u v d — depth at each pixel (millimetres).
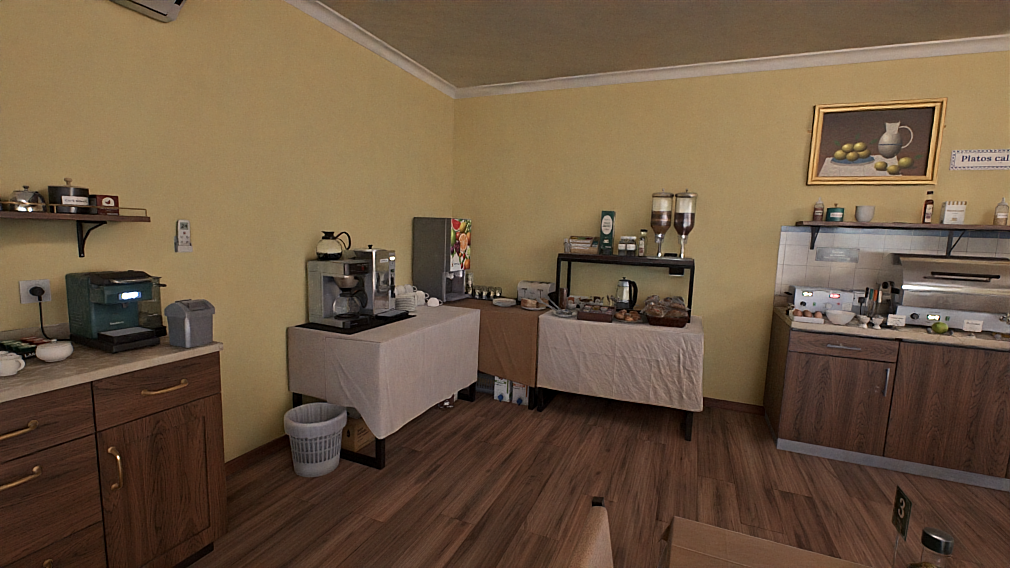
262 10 2374
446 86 4066
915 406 2561
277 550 1858
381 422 2455
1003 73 2765
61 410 1294
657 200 3643
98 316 1572
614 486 2430
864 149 3074
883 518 2215
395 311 3135
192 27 2058
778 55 3164
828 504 2322
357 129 3107
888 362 2599
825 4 2456
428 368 2865
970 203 2888
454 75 3835
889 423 2618
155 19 1916
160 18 1907
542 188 4013
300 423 2338
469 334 3370
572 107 3840
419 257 3781
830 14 2562
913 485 2530
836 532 2097
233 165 2298
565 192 3935
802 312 2804
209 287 2232
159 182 1985
